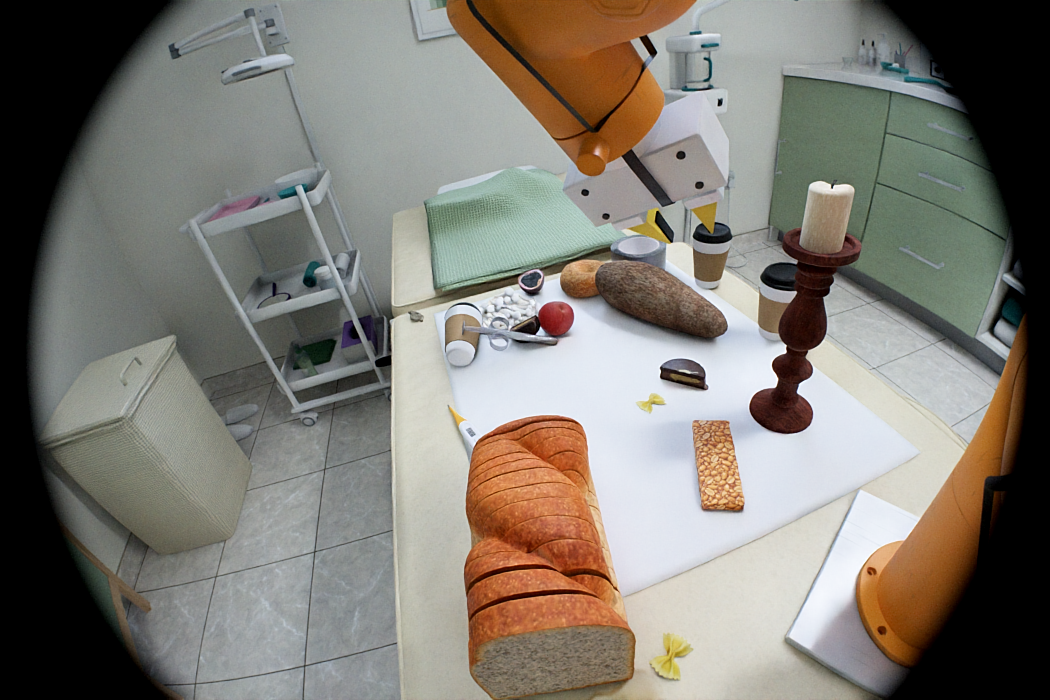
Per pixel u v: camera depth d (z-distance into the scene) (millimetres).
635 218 349
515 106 1703
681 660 338
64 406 1037
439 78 1580
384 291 1993
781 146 2038
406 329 838
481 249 1036
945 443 446
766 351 624
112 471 1047
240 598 1145
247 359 1995
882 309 1734
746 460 483
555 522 307
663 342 679
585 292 806
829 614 332
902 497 409
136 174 1455
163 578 1215
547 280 910
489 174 1414
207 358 1937
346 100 1539
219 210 1437
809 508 422
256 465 1577
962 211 1271
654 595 386
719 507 436
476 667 282
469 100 1650
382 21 1427
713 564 399
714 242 717
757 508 434
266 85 1438
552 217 1137
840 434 486
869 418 496
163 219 1573
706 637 349
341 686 936
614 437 542
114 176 1429
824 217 367
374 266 1917
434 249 1079
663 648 348
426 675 358
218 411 1890
